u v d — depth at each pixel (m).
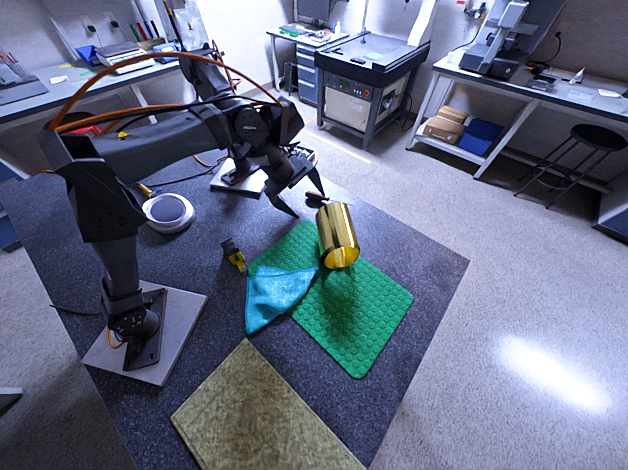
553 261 1.810
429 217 2.064
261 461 0.431
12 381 1.295
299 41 2.703
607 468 1.119
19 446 1.137
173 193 0.855
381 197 2.207
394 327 0.580
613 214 1.855
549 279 1.717
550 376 1.346
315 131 2.887
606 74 1.850
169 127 0.318
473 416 1.231
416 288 0.645
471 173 2.439
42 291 1.608
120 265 0.369
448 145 2.408
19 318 1.498
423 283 0.654
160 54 0.269
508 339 1.463
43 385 1.286
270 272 0.664
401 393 0.500
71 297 0.616
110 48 1.773
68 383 1.293
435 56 2.491
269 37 3.129
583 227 2.020
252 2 2.732
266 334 0.568
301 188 0.881
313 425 0.463
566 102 1.602
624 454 1.150
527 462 1.128
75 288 0.631
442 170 2.462
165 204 0.789
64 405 1.235
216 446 0.443
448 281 0.659
